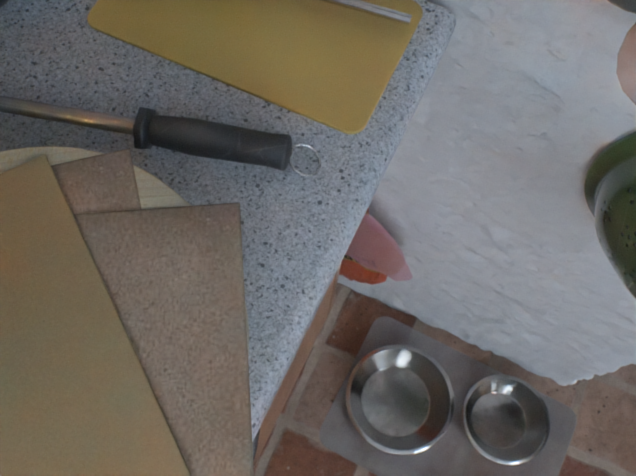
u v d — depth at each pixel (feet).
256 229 1.420
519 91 1.853
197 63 1.565
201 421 1.121
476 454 4.030
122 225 1.258
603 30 1.509
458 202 2.615
